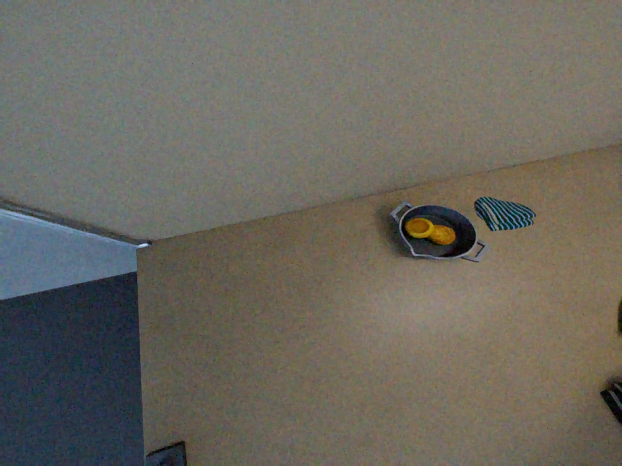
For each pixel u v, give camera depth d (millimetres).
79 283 1208
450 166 586
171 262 522
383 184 585
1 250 696
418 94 312
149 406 397
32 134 227
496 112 404
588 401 424
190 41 187
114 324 1123
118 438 924
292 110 282
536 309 502
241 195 450
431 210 584
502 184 675
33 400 971
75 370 1027
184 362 430
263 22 188
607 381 441
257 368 429
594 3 249
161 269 514
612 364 455
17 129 219
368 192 611
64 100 205
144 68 197
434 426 398
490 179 682
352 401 411
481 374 438
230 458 369
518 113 426
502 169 704
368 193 618
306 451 376
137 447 913
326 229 579
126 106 225
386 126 361
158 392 406
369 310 488
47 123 220
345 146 384
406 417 403
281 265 529
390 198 634
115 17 162
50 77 186
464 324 481
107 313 1146
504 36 260
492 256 560
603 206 649
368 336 463
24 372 1017
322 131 333
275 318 473
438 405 413
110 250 896
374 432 391
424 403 413
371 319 479
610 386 437
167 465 349
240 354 439
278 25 193
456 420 403
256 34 195
